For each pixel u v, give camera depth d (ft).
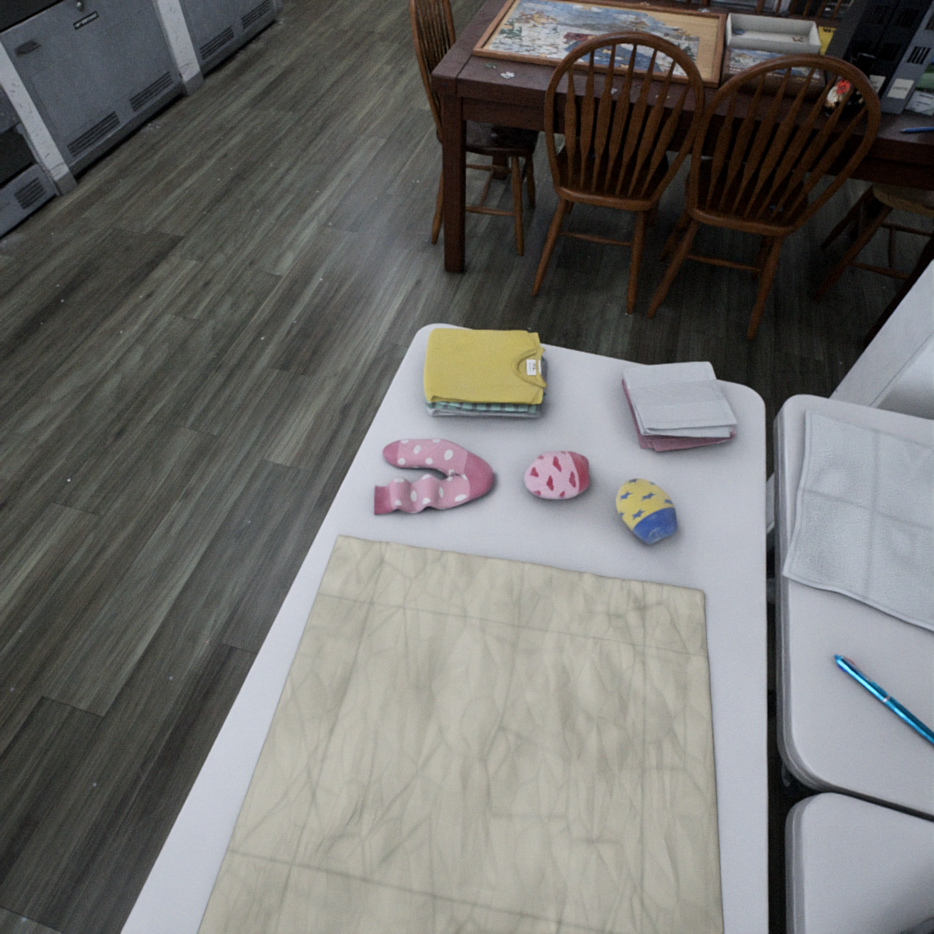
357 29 13.352
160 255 8.495
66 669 5.125
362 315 7.806
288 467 6.383
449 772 2.167
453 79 6.278
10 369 7.168
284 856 2.014
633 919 1.921
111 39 9.540
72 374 7.133
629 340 7.592
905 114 5.894
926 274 3.370
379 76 11.968
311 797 2.110
